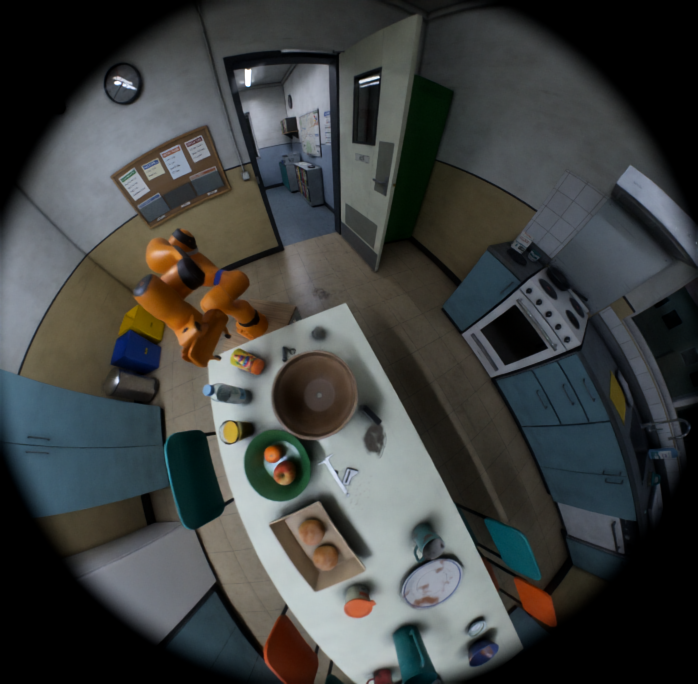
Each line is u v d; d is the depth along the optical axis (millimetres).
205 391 367
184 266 313
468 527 469
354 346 671
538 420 811
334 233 2385
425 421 1161
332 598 210
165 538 380
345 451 486
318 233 2390
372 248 1733
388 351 1453
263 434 451
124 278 1120
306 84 1201
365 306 1688
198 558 450
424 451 478
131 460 558
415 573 247
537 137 408
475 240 1383
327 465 460
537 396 813
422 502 391
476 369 1357
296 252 2144
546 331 695
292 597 202
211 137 734
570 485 468
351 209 1715
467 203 1252
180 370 1307
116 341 954
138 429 737
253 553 621
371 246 1731
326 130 1562
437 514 363
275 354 649
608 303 449
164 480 724
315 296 1748
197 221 1272
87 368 593
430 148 1127
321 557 274
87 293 669
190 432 484
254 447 439
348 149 1166
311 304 1696
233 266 1978
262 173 3448
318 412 535
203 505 341
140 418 798
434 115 817
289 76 1330
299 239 2312
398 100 521
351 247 2193
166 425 1032
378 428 522
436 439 1088
